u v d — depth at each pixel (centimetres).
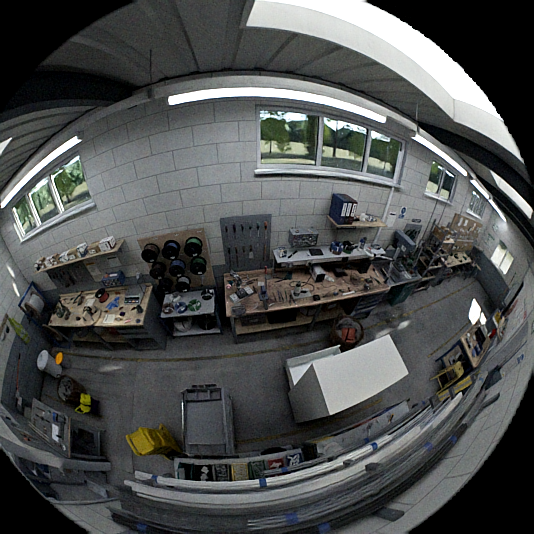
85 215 168.2
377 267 293.4
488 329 152.7
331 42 32.4
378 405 192.8
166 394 227.5
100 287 253.4
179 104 114.7
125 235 202.6
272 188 193.0
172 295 276.1
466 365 165.9
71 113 64.8
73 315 219.4
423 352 235.8
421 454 30.9
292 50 53.9
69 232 175.1
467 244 306.0
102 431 155.3
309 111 135.1
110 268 232.3
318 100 72.4
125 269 238.7
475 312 258.9
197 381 246.1
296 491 51.3
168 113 118.9
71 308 229.8
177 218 202.0
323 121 142.9
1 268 118.7
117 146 127.5
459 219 234.2
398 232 241.6
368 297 253.2
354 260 286.5
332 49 41.6
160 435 155.1
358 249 247.4
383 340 142.8
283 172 174.3
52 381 193.5
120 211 179.4
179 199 186.7
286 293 248.6
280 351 280.0
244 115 133.3
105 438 153.4
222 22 22.8
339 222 202.1
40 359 176.0
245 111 130.3
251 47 53.7
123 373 243.7
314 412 134.0
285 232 236.6
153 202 182.4
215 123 135.9
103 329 280.8
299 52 55.4
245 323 289.5
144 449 119.8
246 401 224.9
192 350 283.8
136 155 141.1
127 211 181.9
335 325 262.5
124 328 226.6
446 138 83.7
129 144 130.4
